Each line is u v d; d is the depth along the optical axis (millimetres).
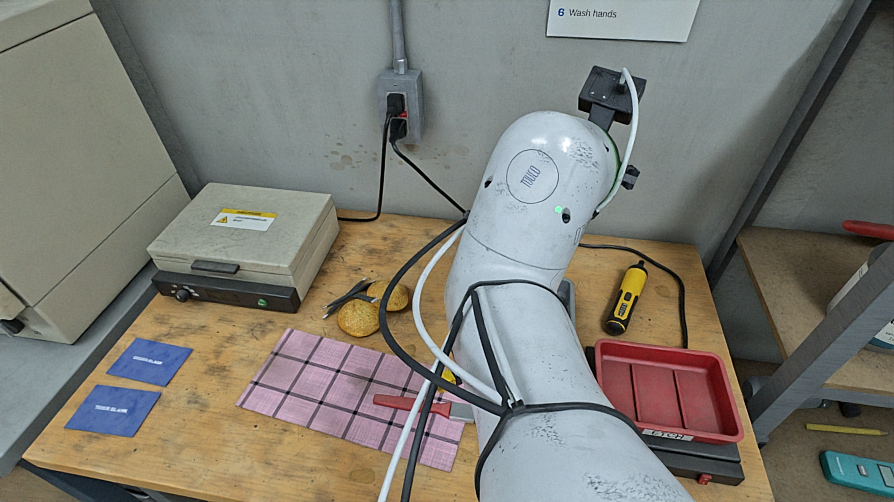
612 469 202
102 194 761
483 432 277
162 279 791
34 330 725
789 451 963
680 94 716
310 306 808
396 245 919
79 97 704
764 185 762
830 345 568
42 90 649
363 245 920
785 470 935
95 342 759
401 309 801
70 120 694
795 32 632
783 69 667
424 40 726
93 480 789
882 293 498
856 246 813
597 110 547
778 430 995
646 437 602
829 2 602
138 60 840
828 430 990
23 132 631
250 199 869
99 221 761
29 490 1260
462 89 772
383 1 696
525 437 237
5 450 632
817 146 735
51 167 674
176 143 962
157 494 812
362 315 748
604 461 207
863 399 634
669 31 653
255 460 617
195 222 822
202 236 794
